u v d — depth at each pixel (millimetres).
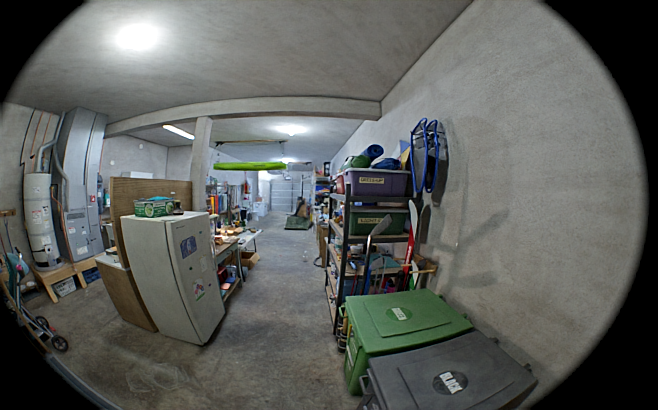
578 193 256
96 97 1113
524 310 379
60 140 1078
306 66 1466
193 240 1273
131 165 3133
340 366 1028
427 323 673
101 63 612
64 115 991
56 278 757
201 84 1625
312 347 1298
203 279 1346
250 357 1086
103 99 1236
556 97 245
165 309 1056
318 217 4477
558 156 335
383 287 1740
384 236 1491
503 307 505
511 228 598
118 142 2603
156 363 677
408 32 813
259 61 1339
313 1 590
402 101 1628
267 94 2075
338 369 991
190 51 990
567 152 286
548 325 211
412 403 211
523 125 479
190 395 462
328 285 2651
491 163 728
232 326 1514
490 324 528
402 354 493
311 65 1448
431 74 1060
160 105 1933
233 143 4666
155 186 1500
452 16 486
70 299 818
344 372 937
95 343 491
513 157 581
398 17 665
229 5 544
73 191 1351
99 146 1738
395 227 1523
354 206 1799
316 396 675
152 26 503
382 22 756
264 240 5154
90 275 1498
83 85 748
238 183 7567
